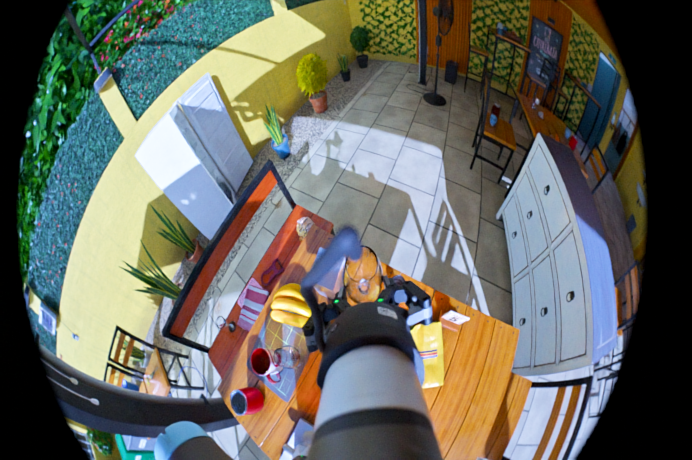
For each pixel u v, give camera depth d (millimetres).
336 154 2156
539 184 656
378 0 2641
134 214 1220
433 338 462
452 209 1454
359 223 1619
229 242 915
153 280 1077
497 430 306
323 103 2661
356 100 2760
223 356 827
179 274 1811
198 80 1493
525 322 621
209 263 827
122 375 519
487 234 1239
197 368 1174
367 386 65
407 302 197
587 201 287
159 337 1381
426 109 2288
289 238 1151
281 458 344
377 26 3097
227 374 544
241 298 1003
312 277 73
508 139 1133
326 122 2585
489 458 233
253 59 1990
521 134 1667
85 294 559
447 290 1146
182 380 1101
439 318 496
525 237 798
